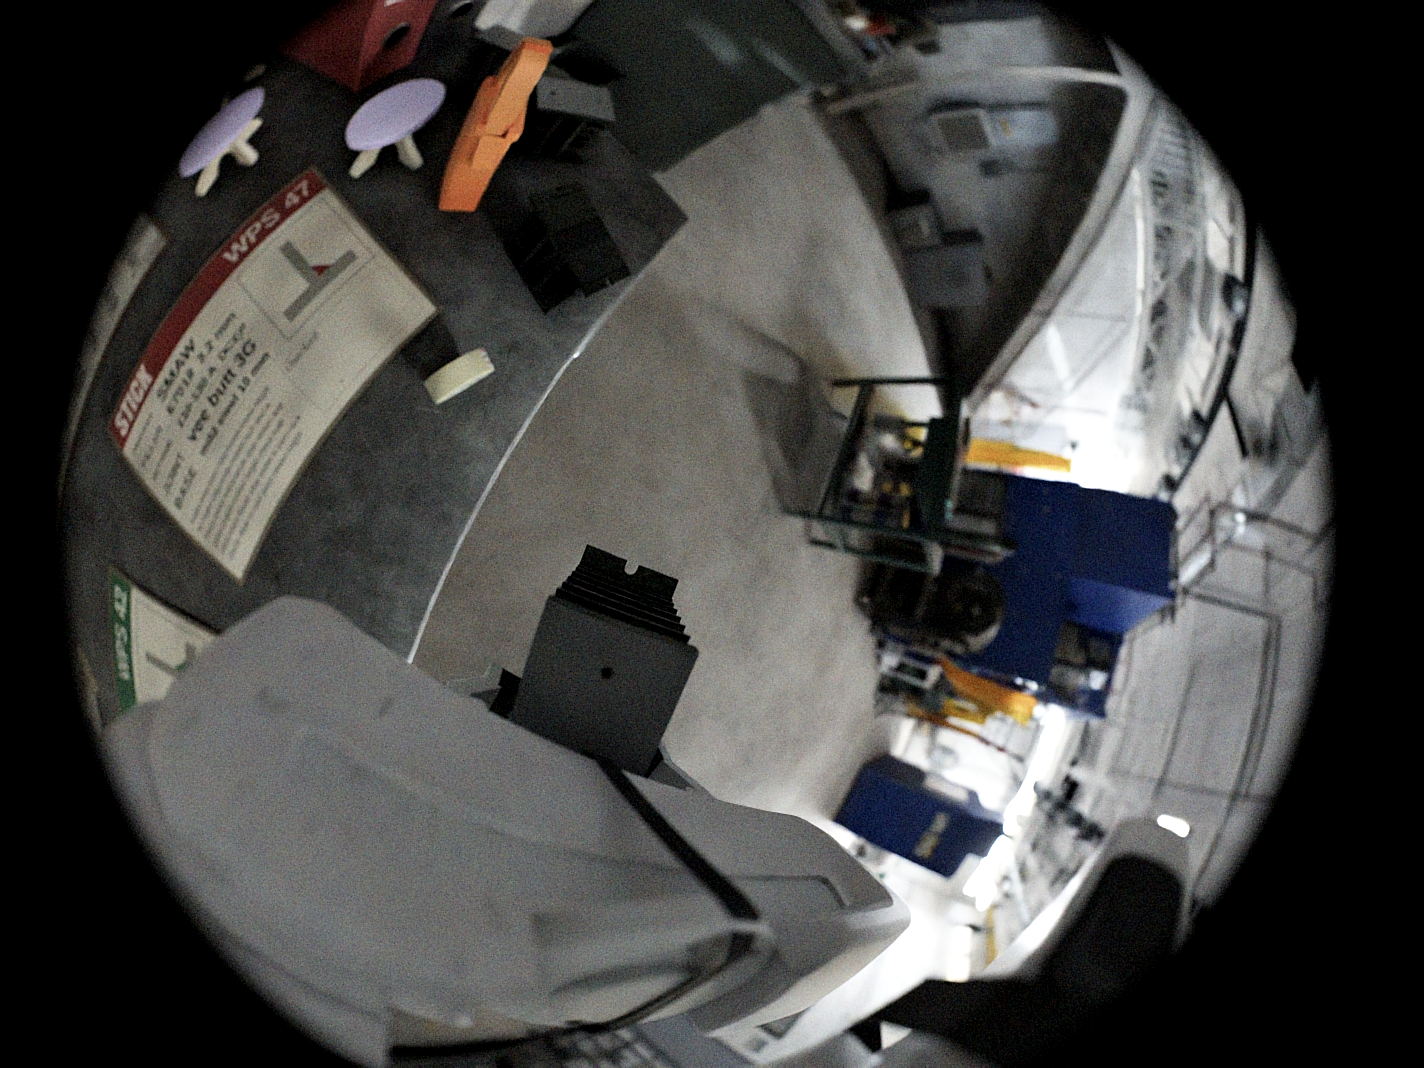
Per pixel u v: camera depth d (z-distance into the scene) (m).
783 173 1.561
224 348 0.109
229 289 0.094
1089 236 1.407
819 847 0.103
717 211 1.316
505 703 0.113
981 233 2.798
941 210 2.849
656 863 0.063
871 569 3.197
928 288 3.170
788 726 2.619
